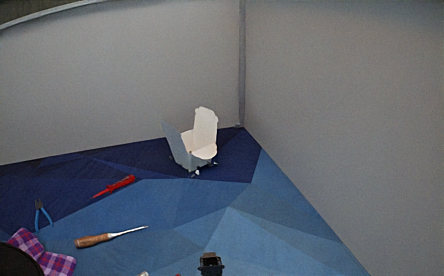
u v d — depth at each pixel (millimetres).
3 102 813
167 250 619
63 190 804
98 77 944
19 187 790
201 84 1108
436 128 335
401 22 358
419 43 334
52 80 873
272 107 929
